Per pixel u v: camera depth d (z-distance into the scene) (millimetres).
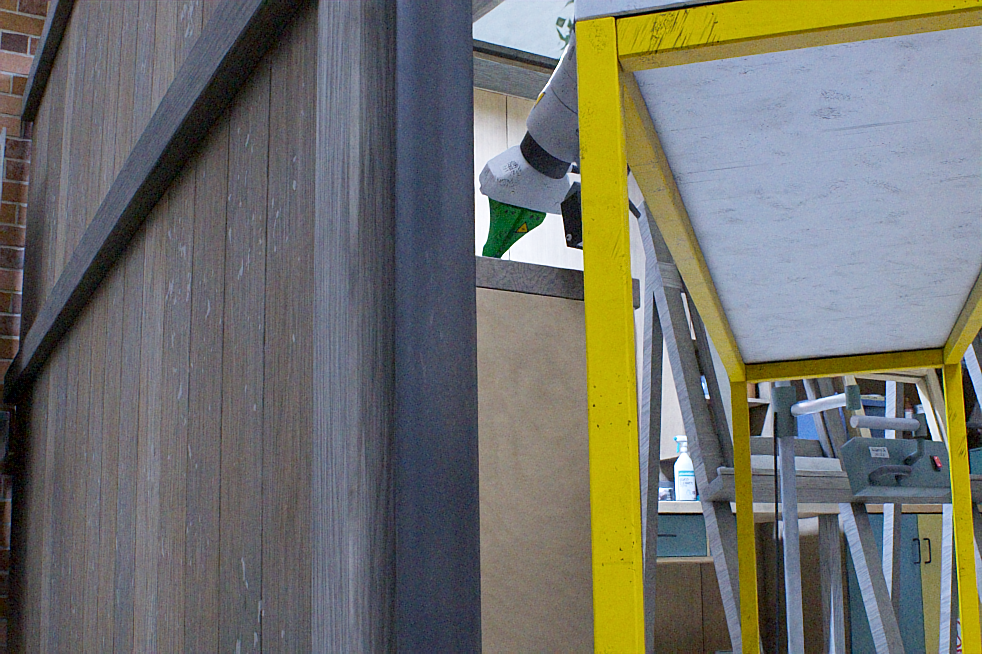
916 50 756
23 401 3907
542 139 1296
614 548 651
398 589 878
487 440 1174
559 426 1220
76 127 3164
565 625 1183
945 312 1507
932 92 822
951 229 1148
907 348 1735
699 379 2988
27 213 4243
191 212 1825
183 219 1872
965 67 782
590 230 687
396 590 888
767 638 5736
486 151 5376
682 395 2964
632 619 641
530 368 1214
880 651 2929
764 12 680
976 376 3652
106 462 2359
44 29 3768
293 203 1362
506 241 1392
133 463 2104
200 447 1670
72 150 3202
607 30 705
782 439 2642
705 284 1229
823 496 2980
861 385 6391
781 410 2640
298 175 1353
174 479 1804
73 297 2697
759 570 5794
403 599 868
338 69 1031
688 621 5517
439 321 895
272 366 1389
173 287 1902
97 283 2584
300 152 1353
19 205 4284
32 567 3403
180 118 1737
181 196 1899
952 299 1437
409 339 898
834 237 1167
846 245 1196
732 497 2837
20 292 4235
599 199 689
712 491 2799
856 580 5311
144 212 2118
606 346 672
